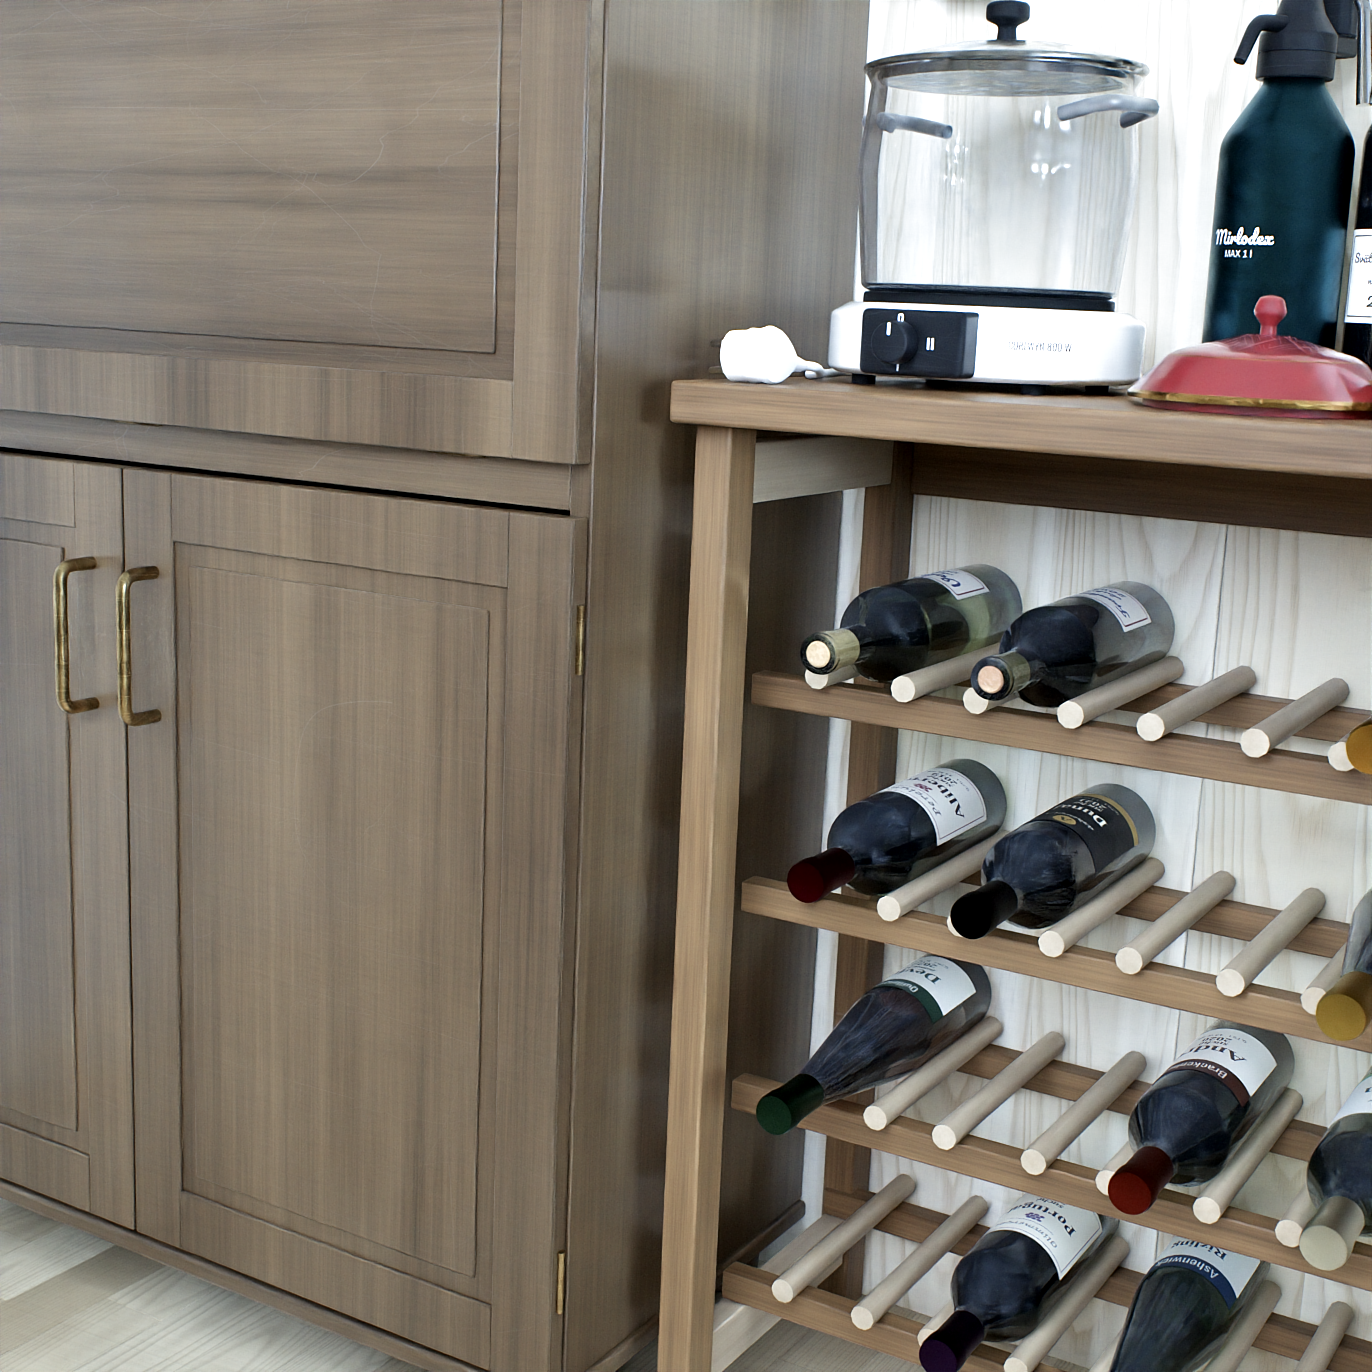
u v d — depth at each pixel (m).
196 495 1.523
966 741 1.669
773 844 1.670
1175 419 1.170
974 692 1.386
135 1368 1.636
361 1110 1.531
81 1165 1.722
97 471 1.577
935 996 1.586
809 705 1.476
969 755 1.669
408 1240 1.525
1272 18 1.330
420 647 1.427
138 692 1.591
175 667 1.568
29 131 1.562
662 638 1.461
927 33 1.591
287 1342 1.686
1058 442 1.210
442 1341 1.521
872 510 1.633
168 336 1.520
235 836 1.559
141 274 1.521
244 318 1.471
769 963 1.695
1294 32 1.335
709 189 1.430
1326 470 1.128
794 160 1.534
